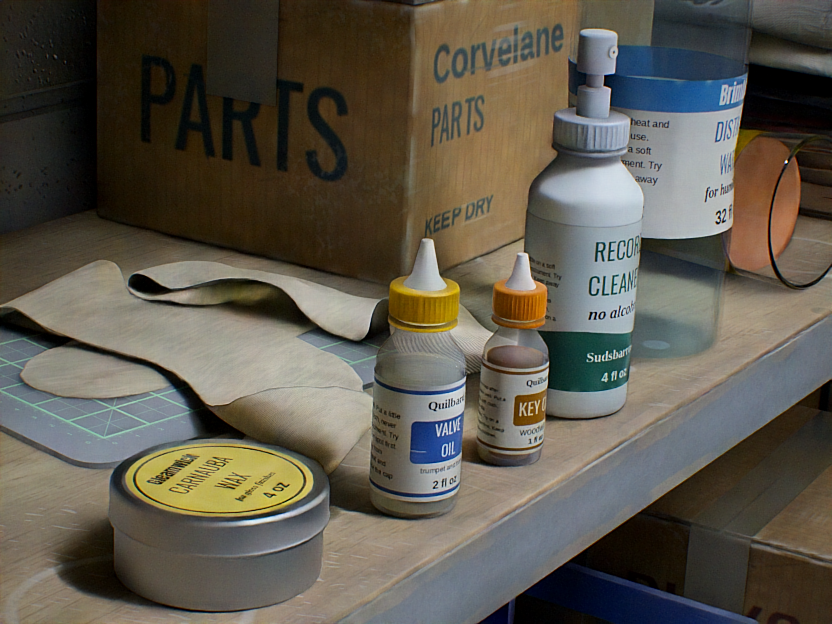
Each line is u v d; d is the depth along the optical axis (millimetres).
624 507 905
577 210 880
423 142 1071
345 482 830
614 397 915
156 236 1164
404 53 1048
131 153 1163
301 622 708
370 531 785
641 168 959
